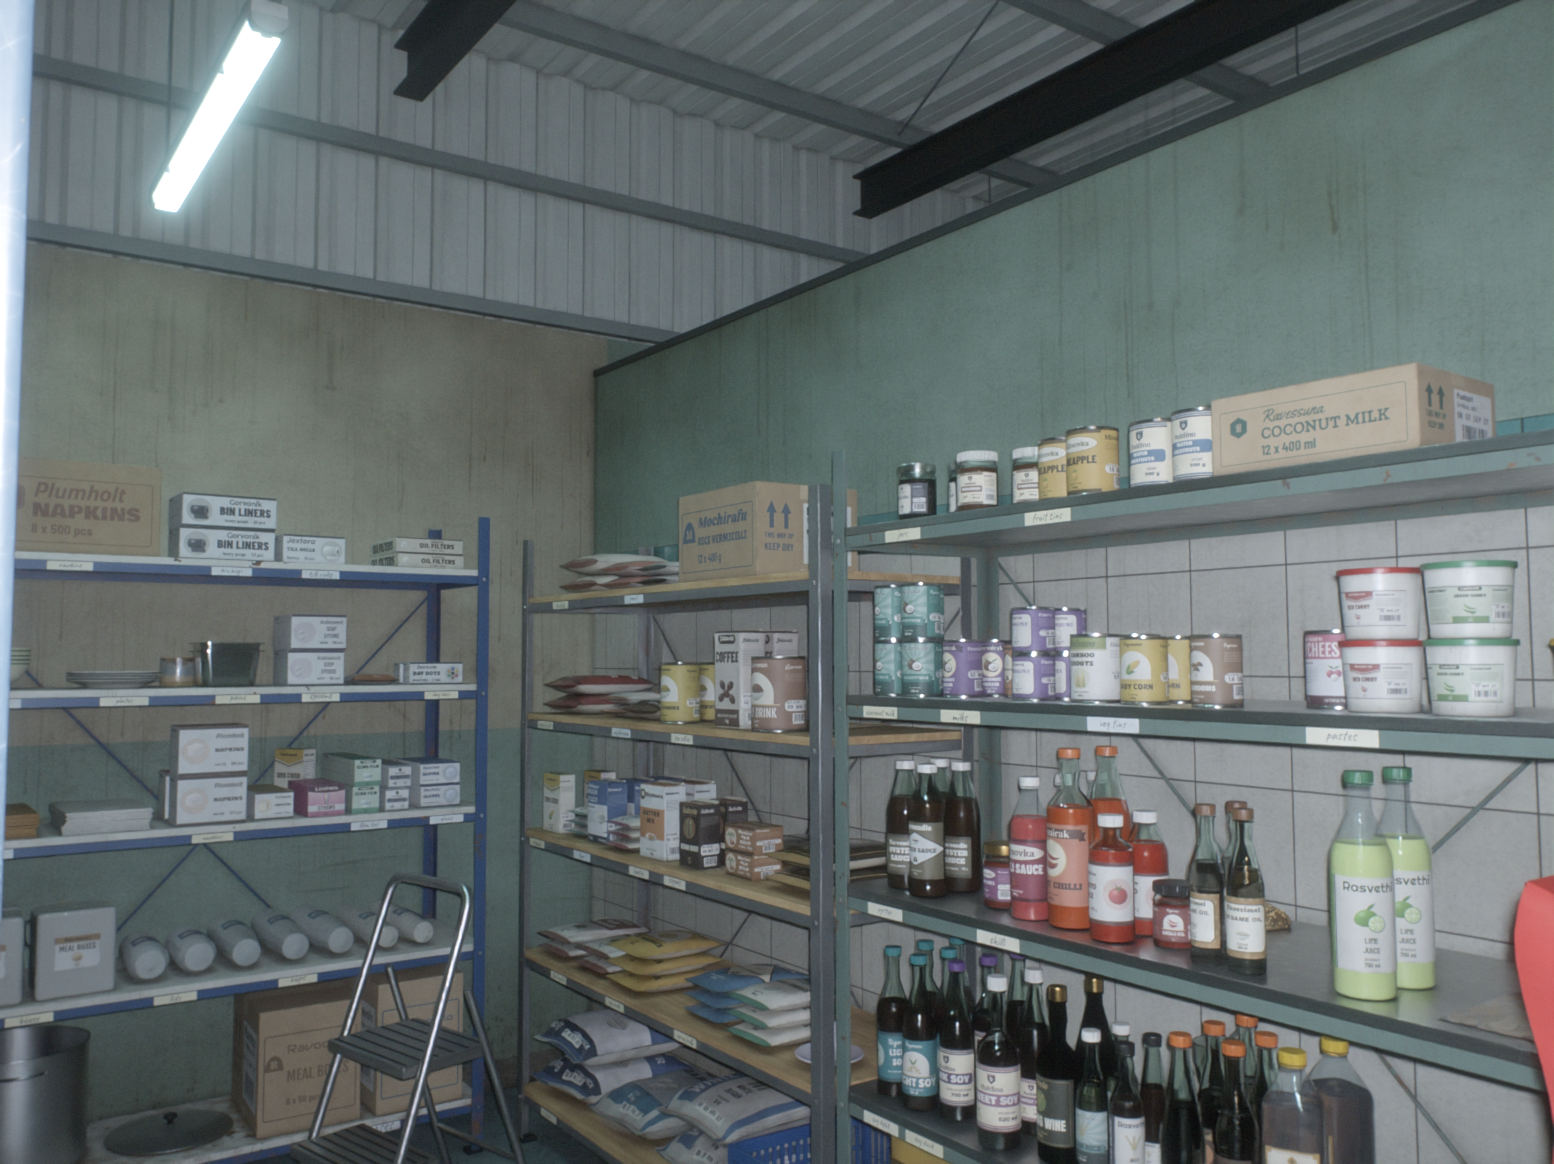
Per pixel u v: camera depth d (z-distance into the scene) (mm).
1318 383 1689
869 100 4694
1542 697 1847
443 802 3642
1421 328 2014
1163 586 2410
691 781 3260
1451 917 1944
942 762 2500
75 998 3045
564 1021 3648
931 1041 2334
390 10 4026
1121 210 2526
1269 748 2212
